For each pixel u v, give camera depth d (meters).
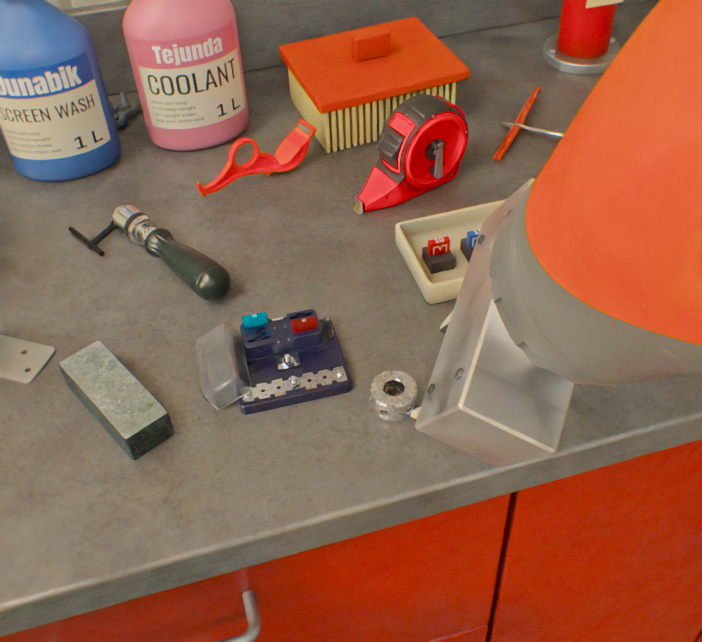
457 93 0.942
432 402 0.433
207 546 0.547
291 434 0.609
